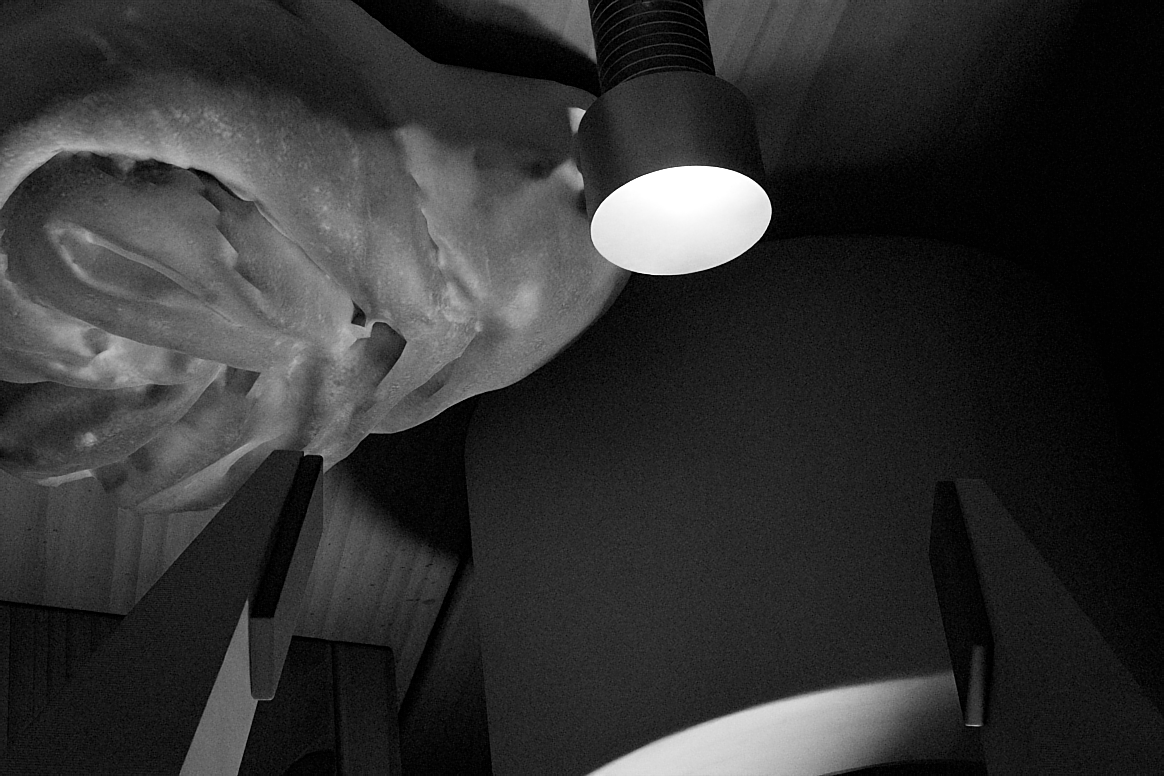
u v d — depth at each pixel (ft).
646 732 1.468
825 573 1.486
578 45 1.458
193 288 1.327
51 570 1.865
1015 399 1.611
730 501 1.529
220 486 1.572
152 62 1.253
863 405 1.563
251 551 0.706
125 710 0.610
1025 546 0.742
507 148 1.398
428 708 2.161
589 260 1.445
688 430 1.570
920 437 1.554
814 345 1.591
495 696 1.630
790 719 1.456
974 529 0.752
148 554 1.868
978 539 0.745
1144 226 1.709
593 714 1.503
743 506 1.524
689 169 1.220
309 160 1.303
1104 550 1.576
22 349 1.338
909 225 1.664
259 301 1.343
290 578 0.717
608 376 1.625
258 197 1.326
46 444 1.451
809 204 1.626
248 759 1.916
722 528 1.519
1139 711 0.641
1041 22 1.507
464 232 1.378
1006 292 1.681
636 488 1.564
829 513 1.512
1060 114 1.587
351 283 1.370
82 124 1.244
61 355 1.350
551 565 1.588
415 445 1.798
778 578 1.489
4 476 1.748
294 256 1.360
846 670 1.444
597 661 1.519
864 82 1.528
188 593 0.677
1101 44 1.534
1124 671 0.663
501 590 1.642
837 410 1.559
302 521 0.740
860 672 1.443
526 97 1.428
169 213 1.285
